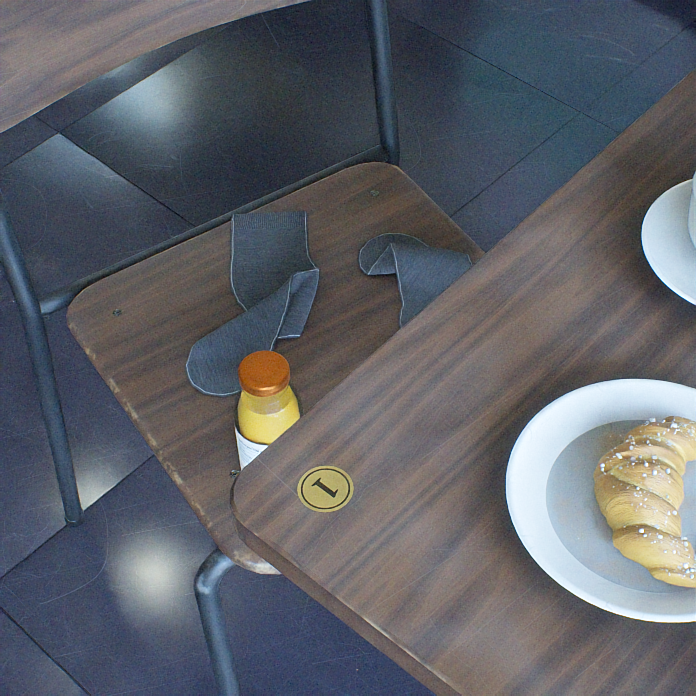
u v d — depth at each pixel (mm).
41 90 1195
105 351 1272
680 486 765
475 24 2335
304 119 2181
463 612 754
